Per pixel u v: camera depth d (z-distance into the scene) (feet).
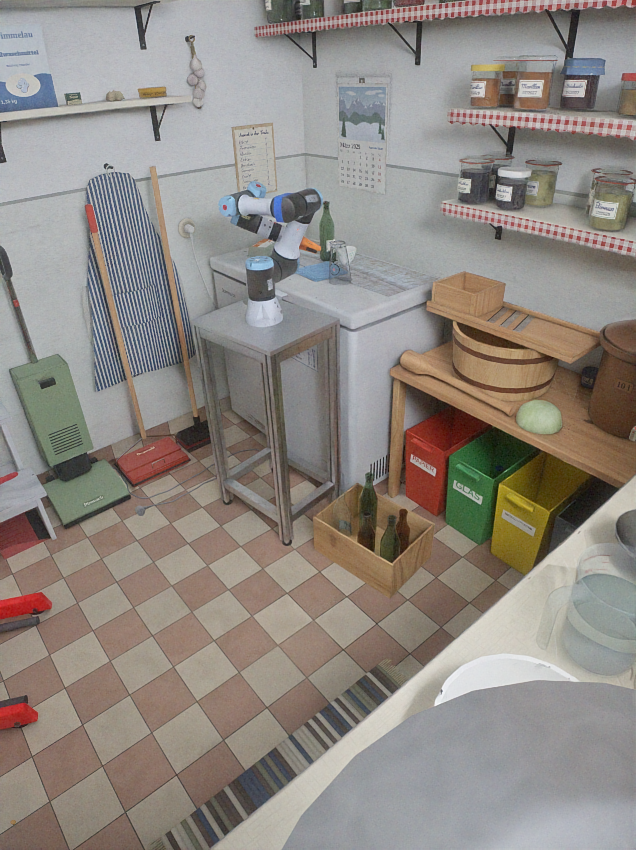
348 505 7.133
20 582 6.606
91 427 8.217
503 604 2.696
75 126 6.412
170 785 4.649
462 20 5.805
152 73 6.699
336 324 6.097
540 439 5.286
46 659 5.713
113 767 4.782
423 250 7.498
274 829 1.911
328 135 8.053
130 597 6.385
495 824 0.595
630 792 0.612
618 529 2.820
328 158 8.226
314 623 6.020
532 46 5.357
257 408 8.729
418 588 6.370
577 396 5.923
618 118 4.374
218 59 7.135
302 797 1.999
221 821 4.388
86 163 6.666
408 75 6.608
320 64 7.630
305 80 7.976
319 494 7.125
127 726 5.098
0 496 6.708
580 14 4.904
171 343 8.324
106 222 7.013
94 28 6.090
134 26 6.340
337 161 8.111
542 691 0.771
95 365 7.664
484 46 5.737
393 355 6.784
